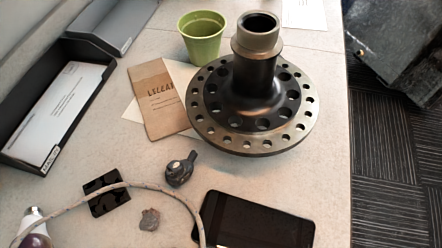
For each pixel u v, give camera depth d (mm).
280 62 437
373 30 1388
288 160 406
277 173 394
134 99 490
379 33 1360
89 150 430
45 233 323
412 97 1434
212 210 358
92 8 602
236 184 386
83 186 379
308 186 380
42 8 495
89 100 489
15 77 449
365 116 1558
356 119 1548
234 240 333
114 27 624
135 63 550
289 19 619
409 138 1455
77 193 386
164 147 428
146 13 652
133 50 576
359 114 1568
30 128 455
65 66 551
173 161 357
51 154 408
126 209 370
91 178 400
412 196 1256
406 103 1605
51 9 518
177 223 357
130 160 416
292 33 589
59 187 392
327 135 429
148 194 382
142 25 622
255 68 315
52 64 520
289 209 362
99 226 357
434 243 1113
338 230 342
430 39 1143
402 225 1177
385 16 1329
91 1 607
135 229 354
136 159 417
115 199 367
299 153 412
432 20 1131
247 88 346
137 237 347
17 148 431
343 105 464
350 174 389
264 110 365
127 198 370
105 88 511
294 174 392
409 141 1443
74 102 487
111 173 390
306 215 356
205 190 383
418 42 1191
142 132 447
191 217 361
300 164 401
